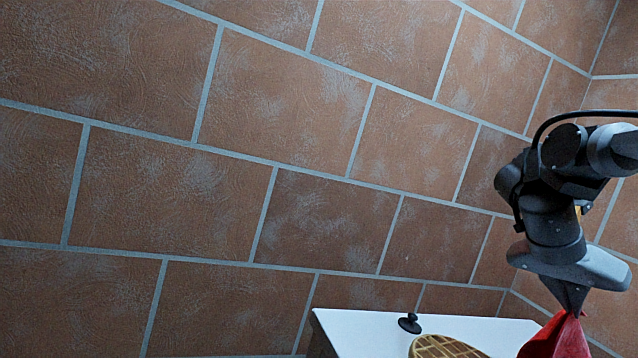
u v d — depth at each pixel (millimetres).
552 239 407
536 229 412
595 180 385
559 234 400
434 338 562
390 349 562
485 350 648
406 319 657
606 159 337
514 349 686
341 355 510
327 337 550
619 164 335
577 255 410
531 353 536
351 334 572
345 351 522
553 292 475
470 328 721
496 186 487
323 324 577
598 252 415
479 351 563
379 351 548
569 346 491
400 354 556
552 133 401
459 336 673
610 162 336
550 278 460
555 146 391
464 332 695
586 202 450
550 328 478
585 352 492
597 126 354
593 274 404
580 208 448
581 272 413
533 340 489
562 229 397
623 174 339
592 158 347
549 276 452
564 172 386
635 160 336
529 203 415
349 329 585
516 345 706
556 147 389
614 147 331
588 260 410
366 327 607
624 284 393
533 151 434
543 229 405
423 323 683
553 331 522
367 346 551
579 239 405
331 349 532
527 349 528
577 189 381
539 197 416
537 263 453
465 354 541
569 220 392
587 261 410
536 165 425
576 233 404
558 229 395
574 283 438
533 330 806
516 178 449
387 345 571
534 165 427
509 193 450
